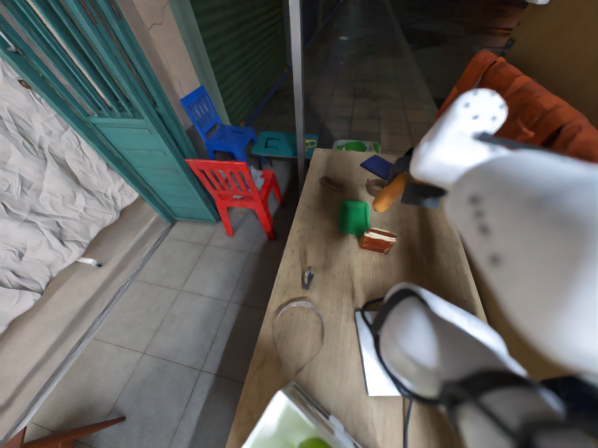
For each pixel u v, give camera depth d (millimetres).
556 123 372
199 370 1133
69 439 780
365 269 696
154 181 1431
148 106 1000
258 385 513
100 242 1709
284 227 1734
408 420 452
